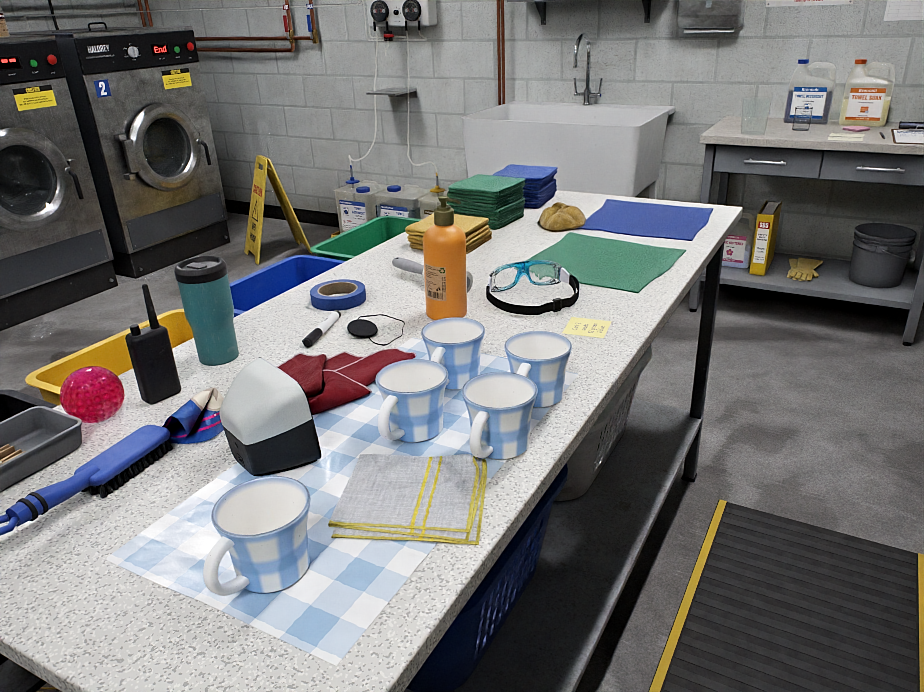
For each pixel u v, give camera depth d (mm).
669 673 1701
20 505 831
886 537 2098
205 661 686
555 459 960
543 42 3920
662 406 2333
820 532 2116
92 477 905
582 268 1605
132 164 4089
